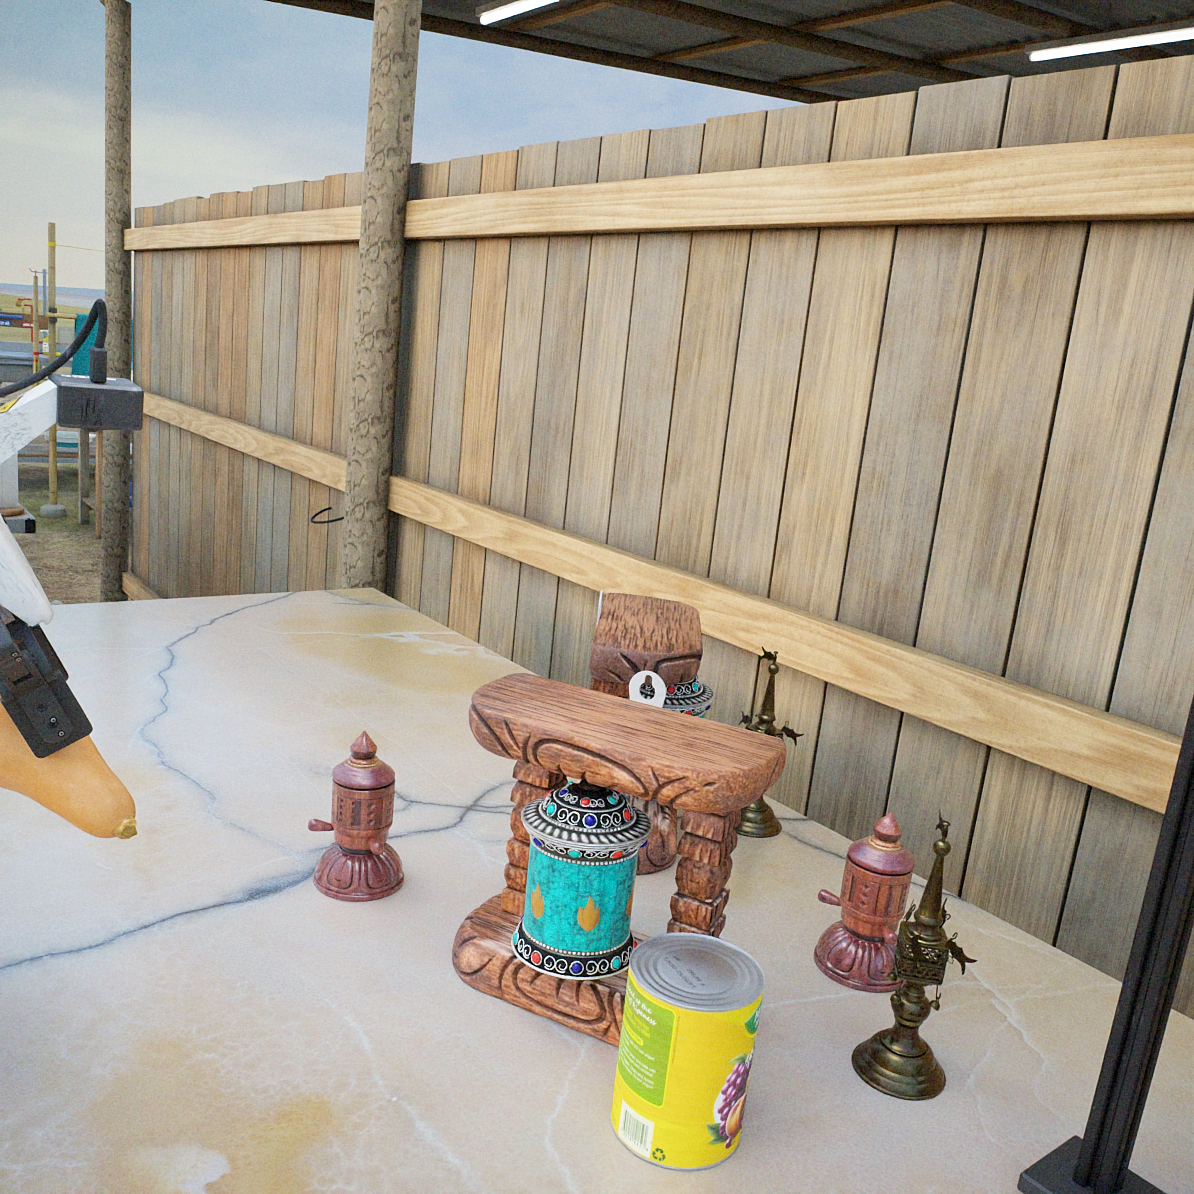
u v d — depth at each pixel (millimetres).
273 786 1012
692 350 1620
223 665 1341
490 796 1042
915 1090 663
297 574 2906
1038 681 1203
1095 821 1158
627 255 1728
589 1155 589
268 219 2836
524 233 1907
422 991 722
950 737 1299
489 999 721
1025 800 1224
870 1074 674
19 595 540
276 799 986
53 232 6300
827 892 812
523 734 677
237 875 845
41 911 765
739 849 984
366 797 818
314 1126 588
